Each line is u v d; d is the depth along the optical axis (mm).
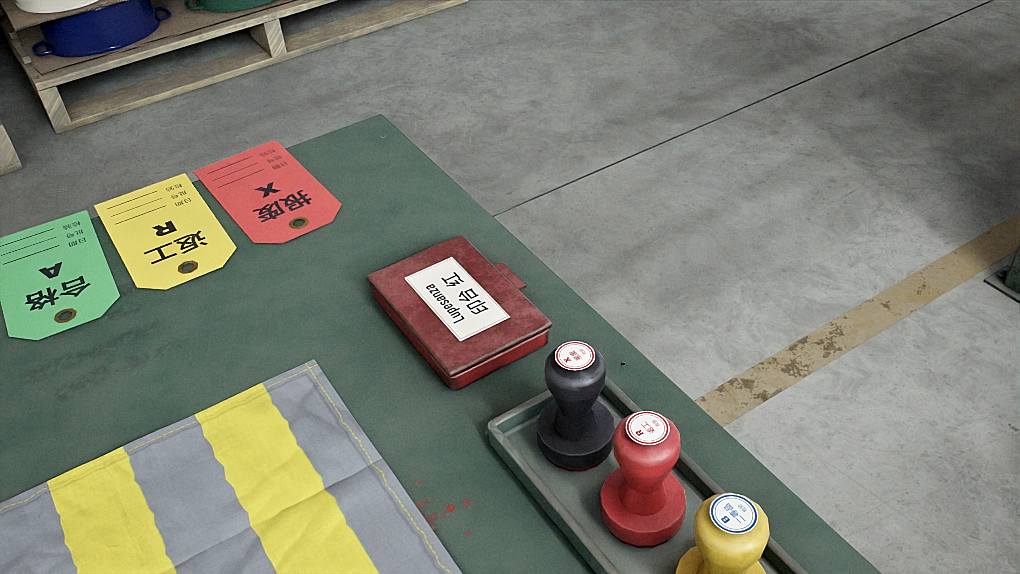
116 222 581
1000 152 2058
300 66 2518
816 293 1745
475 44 2565
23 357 496
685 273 1806
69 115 2341
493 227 561
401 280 503
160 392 472
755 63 2409
